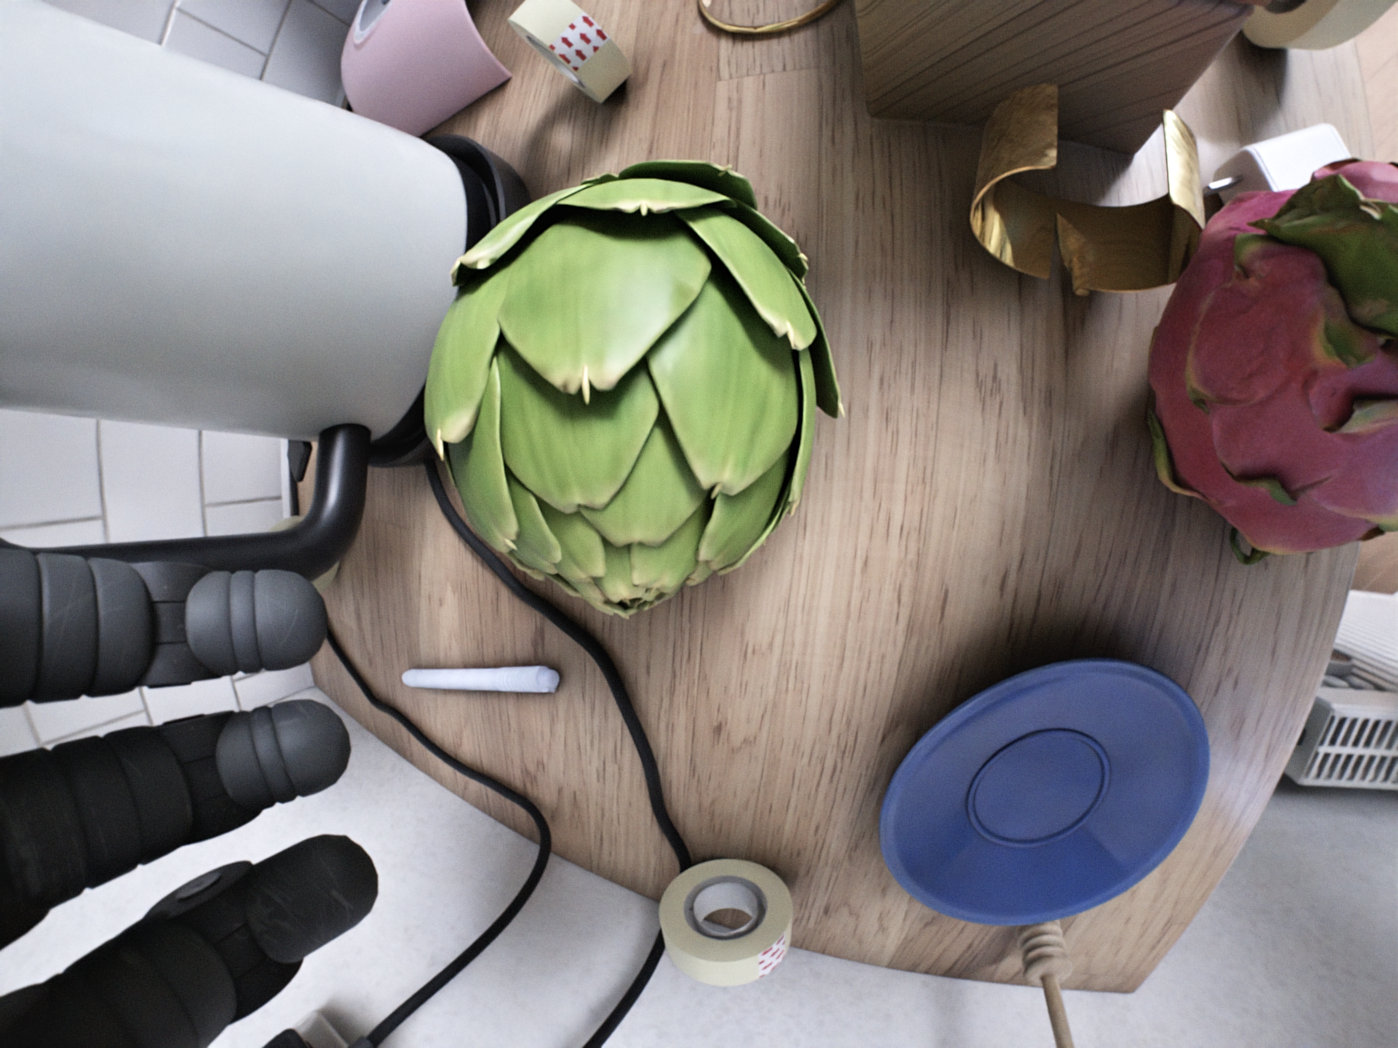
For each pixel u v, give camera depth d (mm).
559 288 66
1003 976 125
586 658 189
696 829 178
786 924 132
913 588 137
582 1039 116
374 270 125
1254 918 108
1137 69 61
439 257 145
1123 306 101
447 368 72
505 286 73
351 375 139
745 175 144
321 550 139
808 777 156
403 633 245
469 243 156
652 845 189
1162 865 100
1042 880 110
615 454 68
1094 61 65
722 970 118
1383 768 124
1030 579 122
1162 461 80
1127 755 102
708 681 168
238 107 72
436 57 159
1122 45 57
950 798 127
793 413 84
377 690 271
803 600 152
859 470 141
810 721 154
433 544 223
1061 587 118
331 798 218
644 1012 132
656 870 190
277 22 180
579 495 71
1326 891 101
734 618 162
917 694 139
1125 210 90
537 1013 124
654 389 68
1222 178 74
